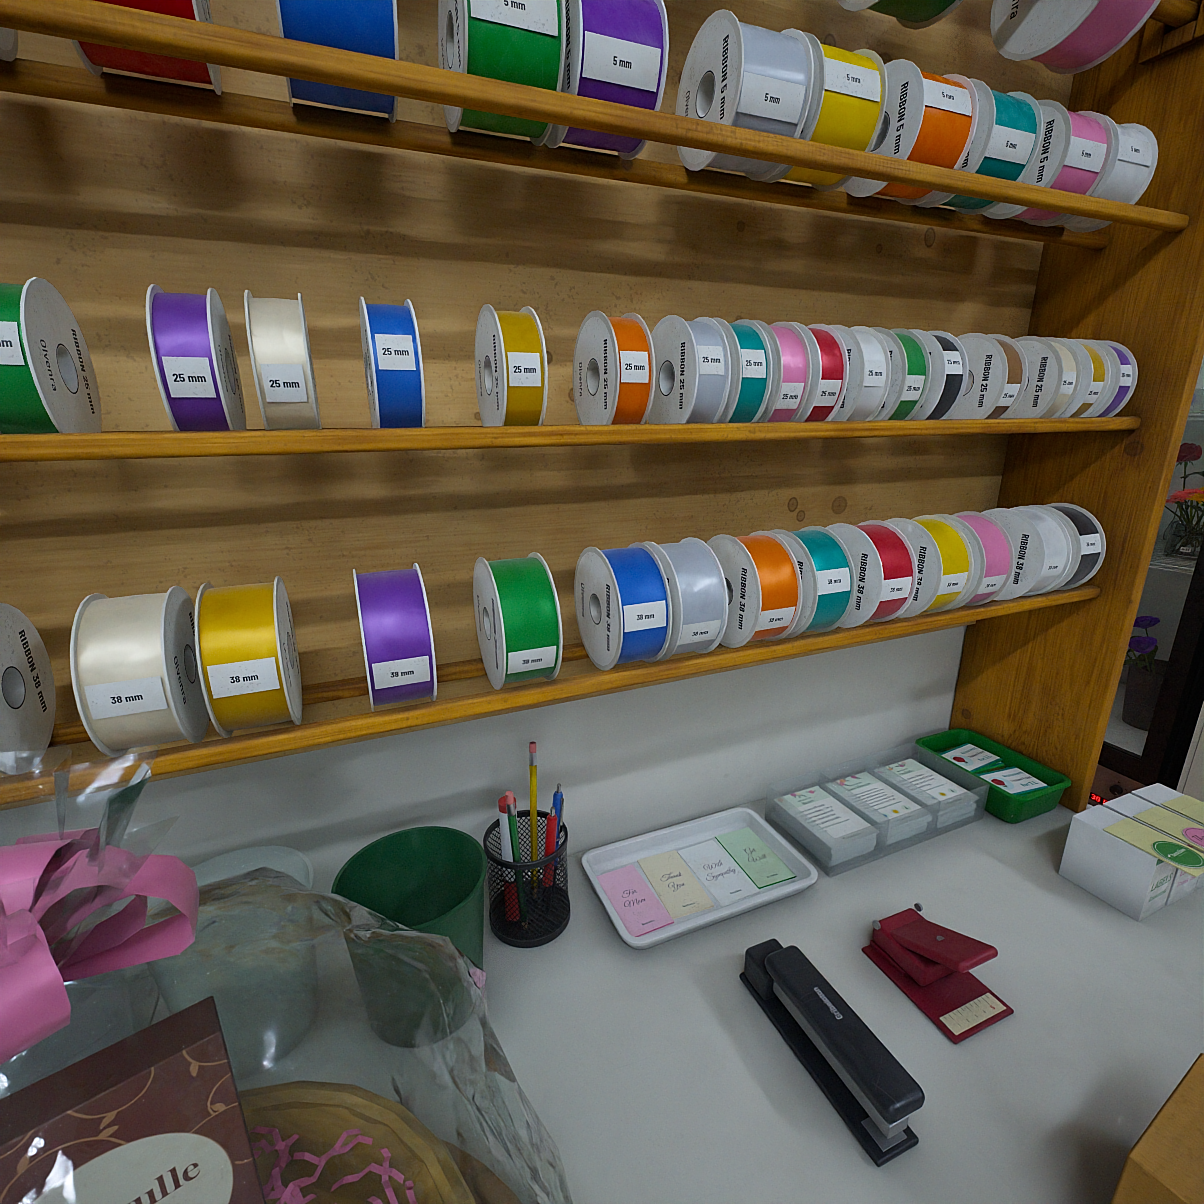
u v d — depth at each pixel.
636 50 0.370
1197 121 0.587
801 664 0.776
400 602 0.411
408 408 0.380
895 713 0.873
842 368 0.490
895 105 0.472
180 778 0.527
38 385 0.304
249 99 0.359
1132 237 0.645
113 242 0.407
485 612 0.482
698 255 0.564
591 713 0.673
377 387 0.366
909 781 0.790
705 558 0.505
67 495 0.433
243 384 0.456
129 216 0.407
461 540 0.550
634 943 0.562
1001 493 0.807
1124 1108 0.443
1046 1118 0.437
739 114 0.412
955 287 0.689
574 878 0.672
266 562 0.494
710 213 0.558
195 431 0.338
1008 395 0.571
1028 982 0.542
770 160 0.428
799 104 0.420
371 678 0.404
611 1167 0.412
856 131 0.446
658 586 0.478
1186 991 0.532
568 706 0.659
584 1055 0.484
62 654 0.457
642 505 0.611
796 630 0.560
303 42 0.310
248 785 0.551
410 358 0.367
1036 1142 0.423
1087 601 0.728
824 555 0.543
